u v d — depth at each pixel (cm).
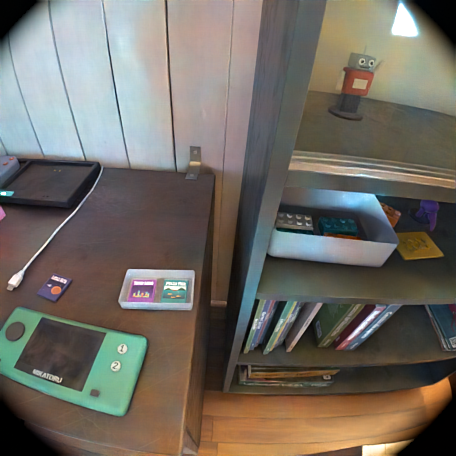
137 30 39.8
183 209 44.7
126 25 39.2
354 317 51.6
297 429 75.9
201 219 43.0
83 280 32.6
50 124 51.6
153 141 54.1
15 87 45.8
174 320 29.6
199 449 70.5
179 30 39.8
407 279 38.3
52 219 40.7
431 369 79.9
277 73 20.1
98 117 50.7
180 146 54.7
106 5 36.9
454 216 51.9
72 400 21.0
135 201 45.5
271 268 38.7
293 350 58.2
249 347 54.6
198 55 42.5
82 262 34.8
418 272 39.5
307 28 14.7
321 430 75.6
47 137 53.7
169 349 27.1
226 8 37.4
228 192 62.6
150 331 28.4
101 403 21.0
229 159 56.4
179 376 25.1
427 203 47.3
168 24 39.2
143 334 28.1
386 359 56.7
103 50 41.9
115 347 25.0
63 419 20.7
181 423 21.9
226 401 81.8
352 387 77.7
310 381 73.5
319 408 80.8
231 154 55.5
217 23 39.0
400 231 46.9
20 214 41.1
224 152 55.4
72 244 37.1
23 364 22.4
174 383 24.5
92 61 43.2
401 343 59.7
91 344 24.9
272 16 24.2
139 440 20.4
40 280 32.0
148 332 28.3
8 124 51.4
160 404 22.9
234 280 58.1
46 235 38.0
